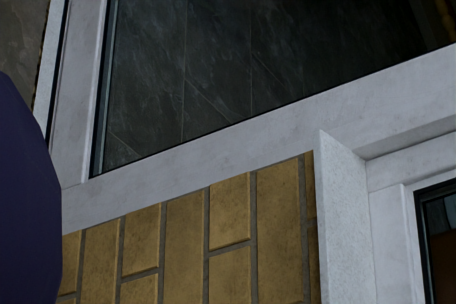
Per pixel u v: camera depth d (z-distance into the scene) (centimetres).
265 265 125.4
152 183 151.5
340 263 118.3
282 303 120.9
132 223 142.6
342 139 133.2
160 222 140.0
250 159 140.7
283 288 122.0
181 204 139.1
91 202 157.2
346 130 133.6
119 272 139.5
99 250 143.5
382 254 124.1
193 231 135.3
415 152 129.2
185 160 150.0
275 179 131.7
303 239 124.5
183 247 134.8
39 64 178.4
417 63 134.3
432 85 131.0
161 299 132.6
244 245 129.3
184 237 135.6
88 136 166.8
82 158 164.0
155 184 151.0
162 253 136.8
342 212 123.4
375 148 131.2
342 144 130.4
